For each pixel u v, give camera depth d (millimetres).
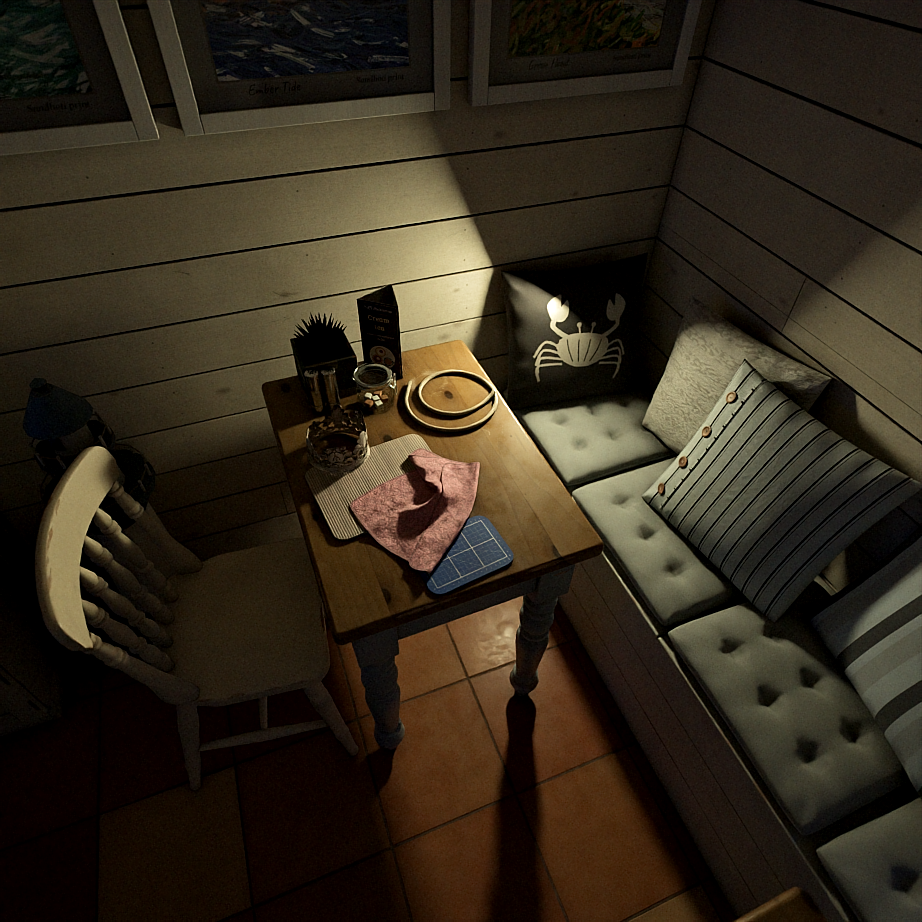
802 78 1258
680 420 1639
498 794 1598
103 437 1419
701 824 1468
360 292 1576
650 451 1761
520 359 1765
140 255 1323
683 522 1493
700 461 1446
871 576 1258
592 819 1561
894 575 1210
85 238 1263
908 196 1121
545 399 1843
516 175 1515
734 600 1484
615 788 1613
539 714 1744
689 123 1576
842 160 1221
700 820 1468
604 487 1650
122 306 1382
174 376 1544
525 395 1826
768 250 1449
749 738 1208
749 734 1211
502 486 1324
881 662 1188
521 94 1357
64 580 1074
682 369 1598
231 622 1430
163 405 1588
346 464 1327
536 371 1773
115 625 1177
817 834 1139
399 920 1410
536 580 1298
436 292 1659
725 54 1420
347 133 1310
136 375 1505
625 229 1747
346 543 1211
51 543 1080
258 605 1462
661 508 1553
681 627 1377
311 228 1419
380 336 1501
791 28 1253
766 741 1196
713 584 1444
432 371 1598
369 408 1482
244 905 1424
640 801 1592
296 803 1574
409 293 1631
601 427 1808
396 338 1491
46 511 1119
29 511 1656
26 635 1634
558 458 1734
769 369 1417
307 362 1467
